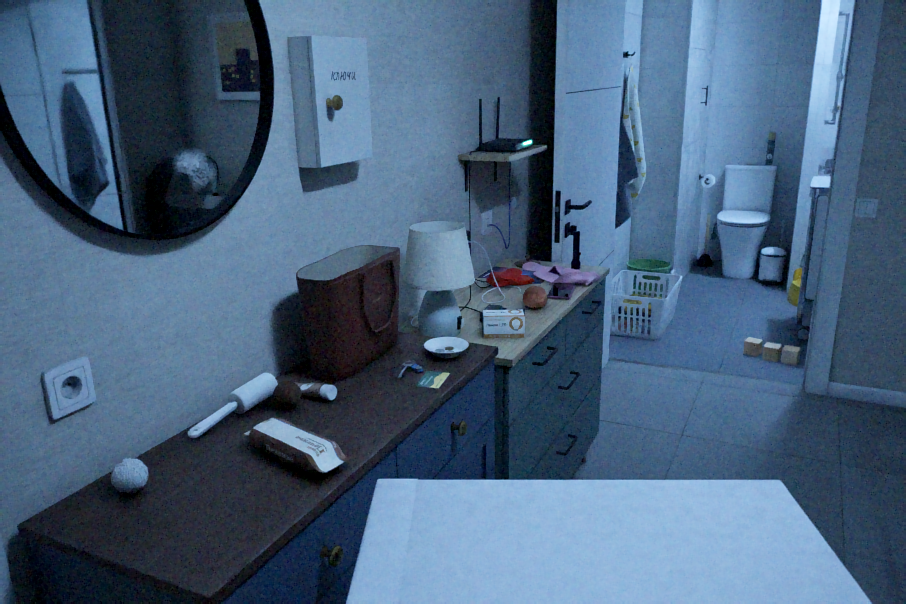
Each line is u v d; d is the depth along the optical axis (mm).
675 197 4772
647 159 4783
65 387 1198
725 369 3782
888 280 3211
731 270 5386
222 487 1206
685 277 5462
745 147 5604
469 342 1831
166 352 1373
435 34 2175
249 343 1582
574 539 1010
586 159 2993
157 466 1277
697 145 5273
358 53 1714
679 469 2848
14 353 1103
